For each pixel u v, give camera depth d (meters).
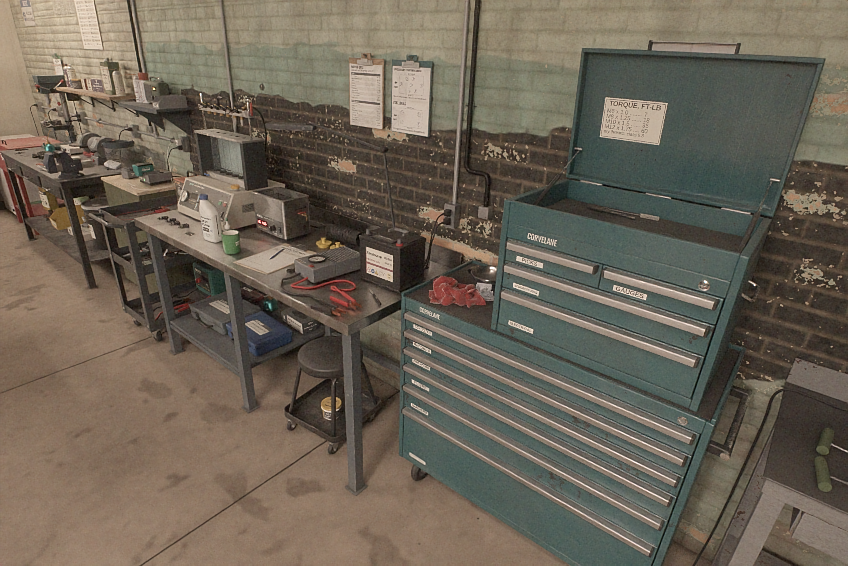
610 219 1.575
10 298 3.732
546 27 1.722
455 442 1.908
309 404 2.621
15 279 4.035
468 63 1.958
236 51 2.890
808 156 1.370
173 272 3.634
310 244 2.513
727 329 1.241
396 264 1.999
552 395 1.571
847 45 1.244
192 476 2.257
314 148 2.713
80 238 3.771
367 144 2.242
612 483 1.533
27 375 2.877
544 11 1.711
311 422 2.495
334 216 2.727
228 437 2.497
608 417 1.469
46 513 2.033
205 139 2.855
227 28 2.876
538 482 1.728
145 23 3.464
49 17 4.581
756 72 1.347
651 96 1.541
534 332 1.567
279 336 2.811
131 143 3.882
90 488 2.163
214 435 2.505
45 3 4.542
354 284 2.081
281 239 2.563
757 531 1.260
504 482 1.843
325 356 2.382
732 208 1.481
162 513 2.067
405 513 2.126
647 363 1.358
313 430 2.420
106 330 3.374
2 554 1.854
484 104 1.971
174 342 3.128
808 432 1.345
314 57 2.494
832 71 1.281
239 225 2.662
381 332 2.849
